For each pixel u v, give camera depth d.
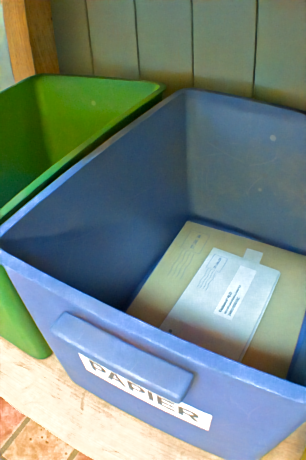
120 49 0.642
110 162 0.386
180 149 0.528
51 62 0.663
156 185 0.493
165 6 0.544
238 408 0.222
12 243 0.292
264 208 0.544
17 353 0.454
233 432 0.260
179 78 0.625
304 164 0.467
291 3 0.441
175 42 0.582
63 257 0.360
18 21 0.572
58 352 0.355
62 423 0.380
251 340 0.444
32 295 0.280
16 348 0.460
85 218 0.375
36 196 0.314
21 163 0.646
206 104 0.494
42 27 0.604
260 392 0.192
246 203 0.557
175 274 0.537
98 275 0.427
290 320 0.461
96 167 0.367
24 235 0.303
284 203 0.520
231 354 0.427
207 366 0.189
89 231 0.387
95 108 0.594
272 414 0.204
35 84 0.614
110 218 0.417
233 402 0.219
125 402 0.353
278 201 0.524
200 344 0.442
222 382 0.207
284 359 0.418
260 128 0.473
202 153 0.547
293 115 0.436
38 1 0.566
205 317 0.472
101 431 0.373
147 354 0.216
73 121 0.635
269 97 0.563
